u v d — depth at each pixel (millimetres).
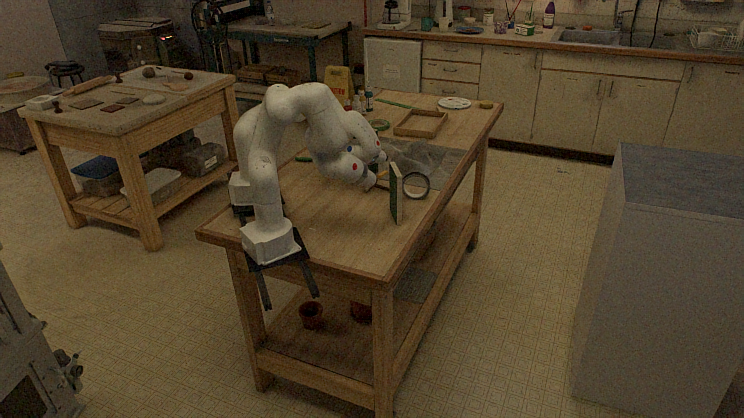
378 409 1837
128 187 2810
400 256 1504
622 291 1755
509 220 3245
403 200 1790
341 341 2036
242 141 1633
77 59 5198
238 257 1740
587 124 3739
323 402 2080
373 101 2707
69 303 2643
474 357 2270
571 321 2450
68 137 2859
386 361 1728
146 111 2770
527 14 4064
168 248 3058
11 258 3002
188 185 3308
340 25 4534
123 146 2662
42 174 3972
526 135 3974
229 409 2060
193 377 2206
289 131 4622
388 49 4045
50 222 3346
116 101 2903
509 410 2027
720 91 3284
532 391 2104
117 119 2673
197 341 2391
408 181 1907
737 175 1768
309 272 1415
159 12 5610
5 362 1685
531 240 3047
